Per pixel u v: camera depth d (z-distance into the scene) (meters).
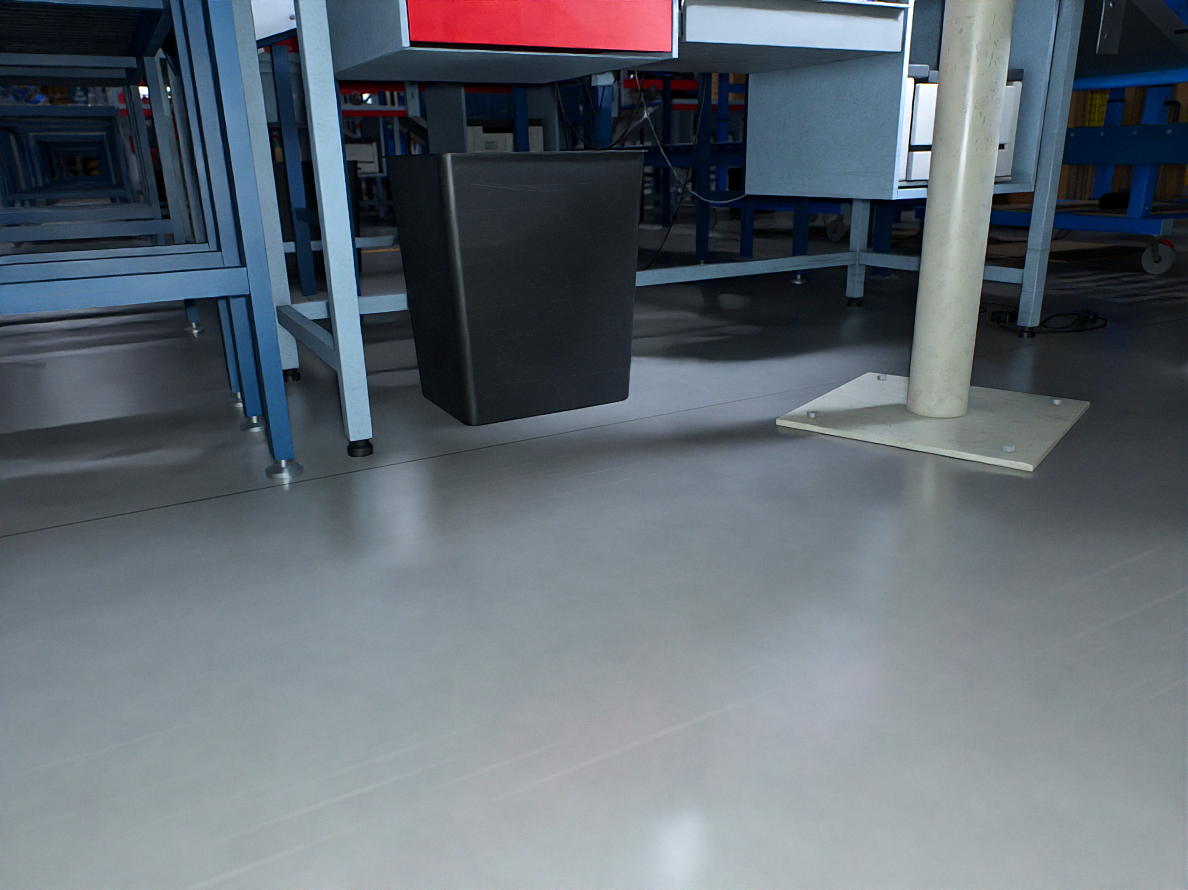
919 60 2.345
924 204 5.506
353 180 3.916
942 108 1.474
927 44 2.315
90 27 2.358
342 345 1.442
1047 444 1.454
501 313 1.613
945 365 1.580
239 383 1.832
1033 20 2.051
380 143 6.778
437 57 1.473
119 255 1.671
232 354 1.810
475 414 1.654
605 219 1.657
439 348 1.700
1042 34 2.038
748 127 2.288
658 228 6.136
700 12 1.559
